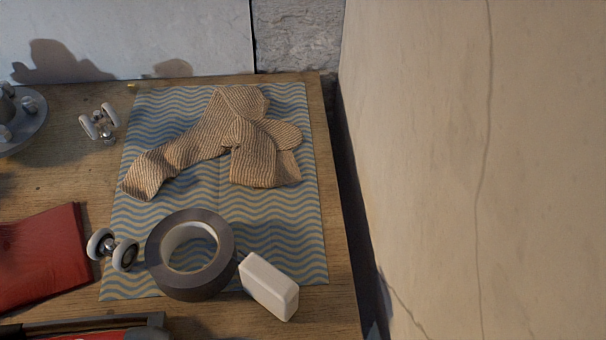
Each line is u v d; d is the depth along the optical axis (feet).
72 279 2.061
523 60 0.855
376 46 1.967
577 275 0.734
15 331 1.866
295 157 2.537
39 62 2.750
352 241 2.860
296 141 2.589
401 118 1.663
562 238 0.768
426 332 1.515
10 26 2.537
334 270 2.134
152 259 1.975
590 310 0.707
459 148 1.170
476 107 1.061
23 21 2.520
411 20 1.485
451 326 1.291
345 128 2.877
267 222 2.281
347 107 2.762
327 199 2.375
